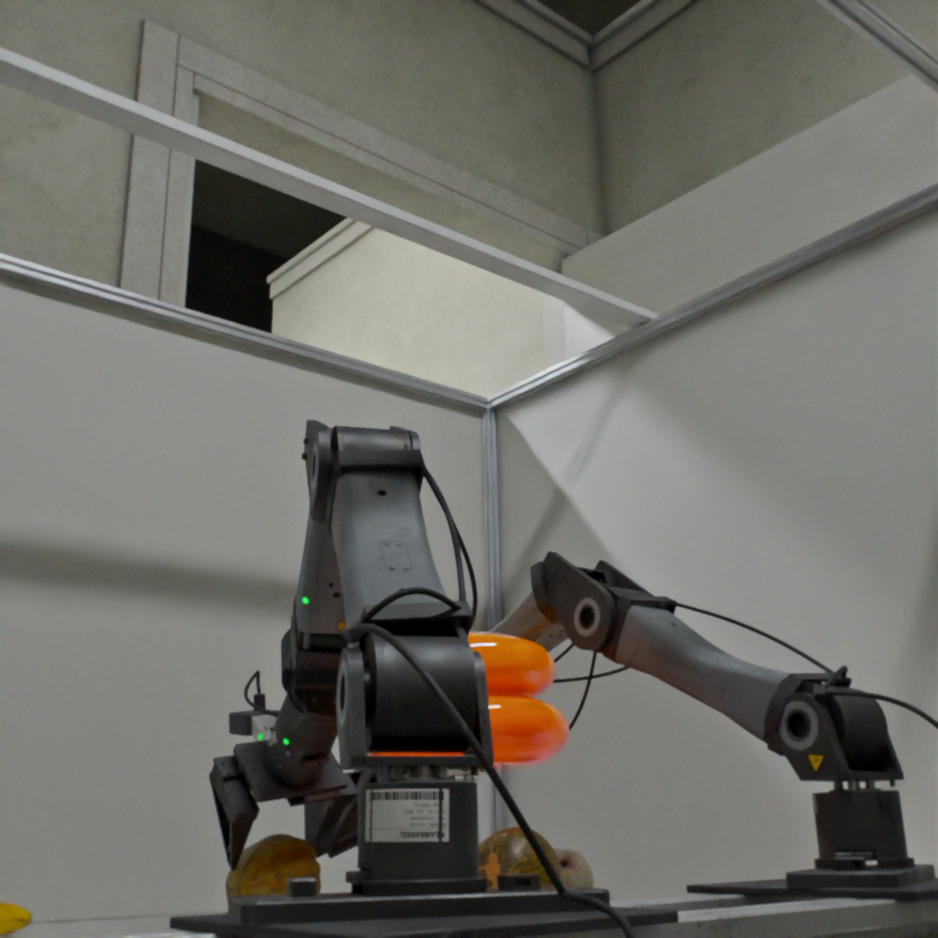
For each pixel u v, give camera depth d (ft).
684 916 1.958
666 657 3.239
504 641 3.278
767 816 4.450
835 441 4.527
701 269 6.625
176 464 5.028
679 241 6.805
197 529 5.010
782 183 6.290
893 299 4.438
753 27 7.289
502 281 8.845
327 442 2.671
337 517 2.531
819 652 4.403
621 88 8.186
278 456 5.390
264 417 5.397
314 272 11.292
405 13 7.190
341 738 1.987
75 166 5.308
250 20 6.287
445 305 9.390
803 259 4.746
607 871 5.054
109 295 4.960
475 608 2.877
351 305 10.594
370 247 10.530
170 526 4.929
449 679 1.959
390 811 1.833
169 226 5.527
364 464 2.583
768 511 4.724
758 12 7.281
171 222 5.540
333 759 3.731
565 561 3.636
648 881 4.859
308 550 3.100
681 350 5.297
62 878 4.259
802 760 2.756
